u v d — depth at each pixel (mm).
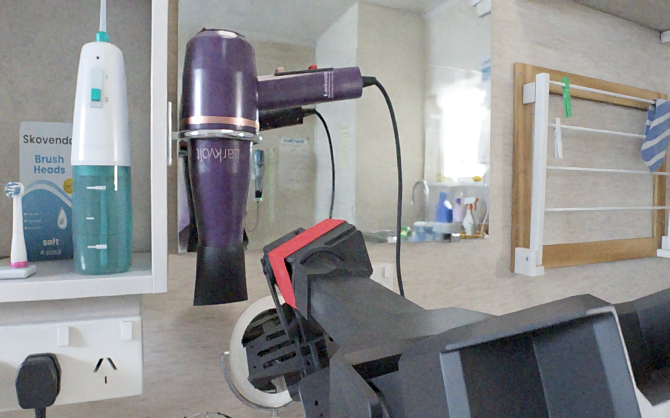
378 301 235
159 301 641
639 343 111
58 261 524
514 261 907
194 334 663
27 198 513
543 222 870
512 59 902
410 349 105
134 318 462
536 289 953
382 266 751
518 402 89
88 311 453
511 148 908
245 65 480
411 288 819
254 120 495
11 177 550
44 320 436
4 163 546
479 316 191
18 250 427
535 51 928
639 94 1070
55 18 564
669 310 106
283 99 528
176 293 650
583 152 1002
